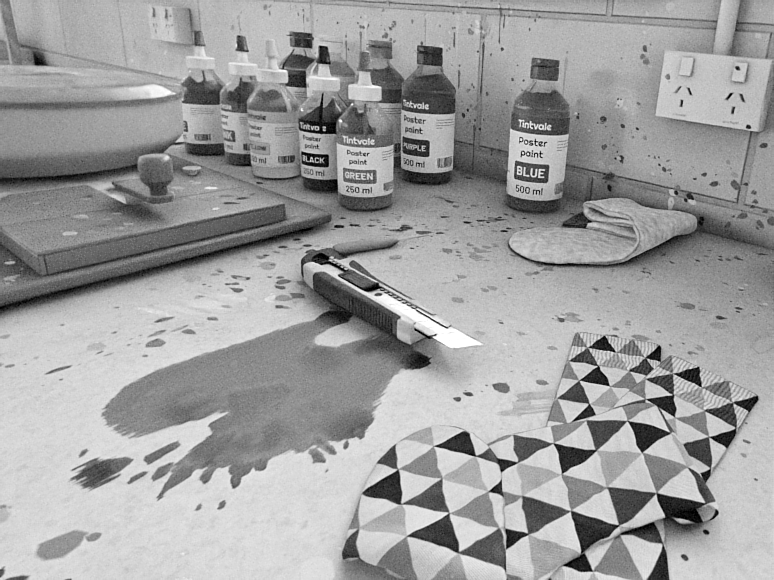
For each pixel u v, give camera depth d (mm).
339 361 313
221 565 190
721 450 269
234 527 205
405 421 270
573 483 235
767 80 531
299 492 223
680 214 590
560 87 696
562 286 444
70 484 216
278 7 978
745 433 286
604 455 249
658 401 299
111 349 304
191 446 241
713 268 517
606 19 643
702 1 580
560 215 636
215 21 1098
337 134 563
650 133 643
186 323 336
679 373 331
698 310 425
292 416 265
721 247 580
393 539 194
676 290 458
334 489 226
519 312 393
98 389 271
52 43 1591
